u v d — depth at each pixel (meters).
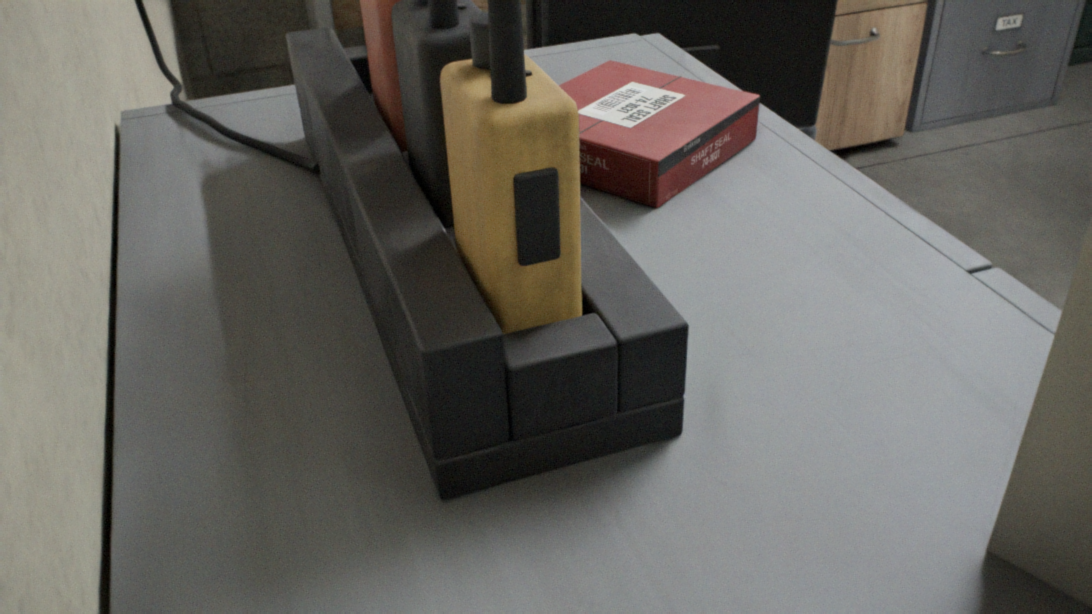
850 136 2.378
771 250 0.504
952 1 2.346
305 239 0.529
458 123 0.341
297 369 0.432
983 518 0.346
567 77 0.719
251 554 0.343
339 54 0.567
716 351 0.433
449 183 0.415
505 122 0.316
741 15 1.278
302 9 2.444
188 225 0.546
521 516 0.354
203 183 0.590
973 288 0.469
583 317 0.362
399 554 0.341
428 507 0.359
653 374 0.364
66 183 0.450
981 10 2.390
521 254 0.341
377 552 0.342
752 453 0.378
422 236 0.386
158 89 1.210
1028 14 2.448
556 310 0.362
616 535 0.345
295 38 0.594
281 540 0.348
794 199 0.550
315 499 0.364
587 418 0.362
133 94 0.870
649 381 0.365
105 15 0.785
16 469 0.274
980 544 0.336
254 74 2.489
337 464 0.380
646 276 0.384
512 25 0.306
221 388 0.422
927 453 0.375
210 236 0.535
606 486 0.365
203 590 0.330
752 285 0.477
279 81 2.520
